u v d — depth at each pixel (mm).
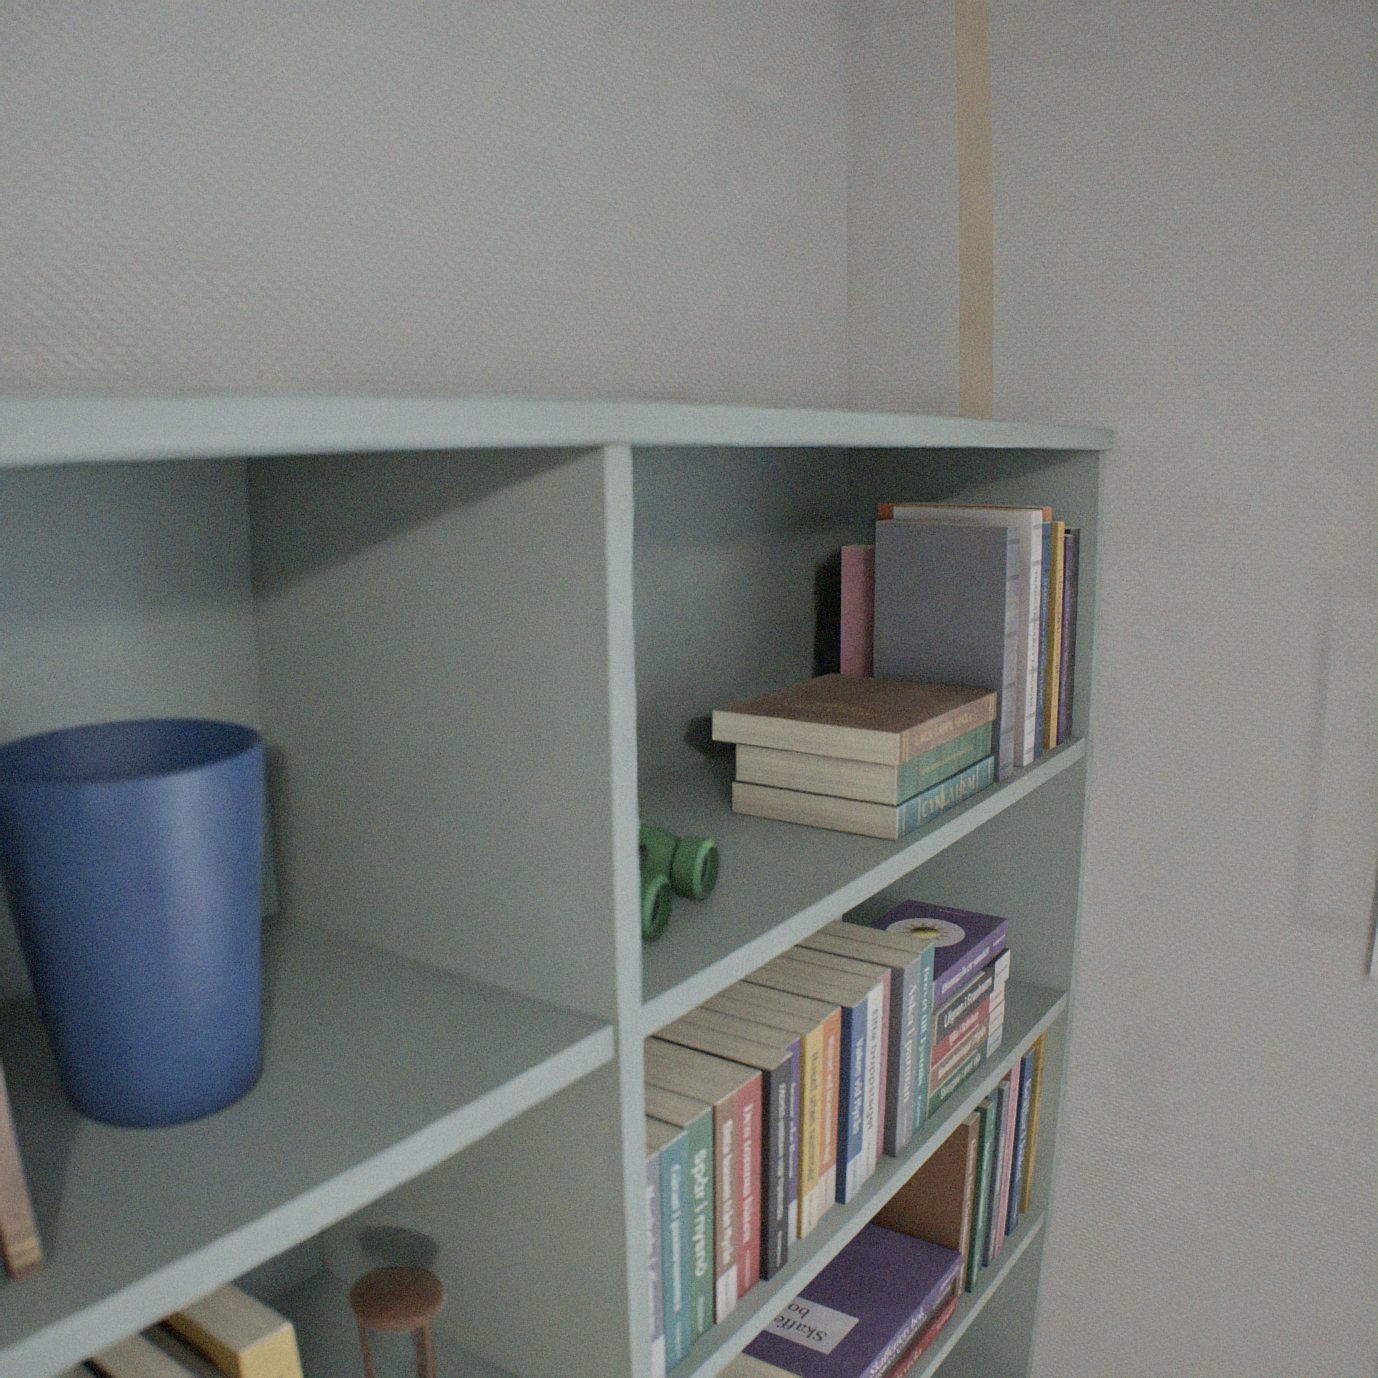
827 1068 931
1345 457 1143
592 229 1044
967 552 1114
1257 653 1226
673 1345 774
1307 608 1190
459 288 927
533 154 973
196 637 749
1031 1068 1348
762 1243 869
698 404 648
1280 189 1129
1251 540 1211
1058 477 1277
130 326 706
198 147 724
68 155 653
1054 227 1268
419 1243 802
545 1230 725
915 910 1241
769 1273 873
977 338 1340
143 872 506
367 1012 671
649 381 1133
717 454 1196
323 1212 502
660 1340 758
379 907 758
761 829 1005
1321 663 1190
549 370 1021
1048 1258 1472
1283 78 1104
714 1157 797
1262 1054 1283
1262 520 1201
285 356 804
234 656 774
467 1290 782
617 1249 693
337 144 813
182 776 507
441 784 706
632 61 1059
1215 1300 1351
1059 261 1272
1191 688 1272
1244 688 1240
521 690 659
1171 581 1266
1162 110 1179
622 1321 702
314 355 824
